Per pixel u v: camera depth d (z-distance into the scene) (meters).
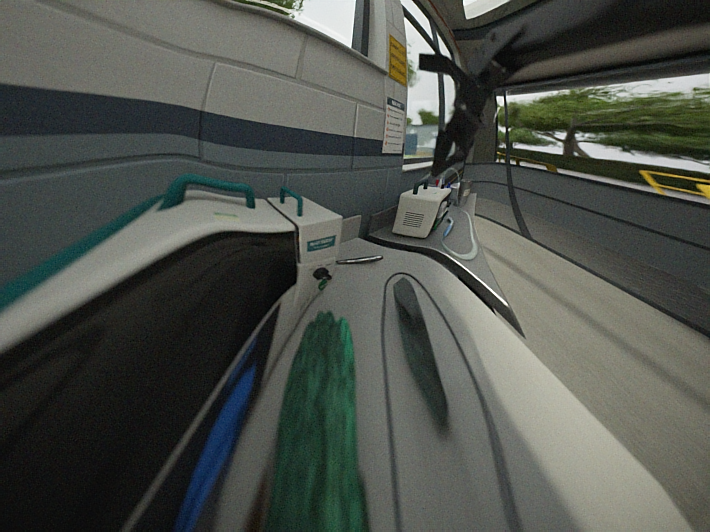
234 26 0.327
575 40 0.109
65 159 0.192
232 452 0.158
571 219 1.571
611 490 0.217
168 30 0.232
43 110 0.189
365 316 0.221
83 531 0.128
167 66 0.228
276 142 0.416
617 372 1.005
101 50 0.203
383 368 0.197
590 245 1.543
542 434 0.217
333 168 0.535
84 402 0.117
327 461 0.145
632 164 11.190
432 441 0.187
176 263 0.123
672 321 1.430
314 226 0.246
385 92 0.728
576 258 1.571
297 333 0.205
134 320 0.118
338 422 0.153
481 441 0.197
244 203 0.255
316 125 0.497
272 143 0.408
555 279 1.328
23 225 0.189
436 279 0.286
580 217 1.555
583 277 1.468
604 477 0.220
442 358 0.217
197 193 0.198
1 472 0.110
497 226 1.739
